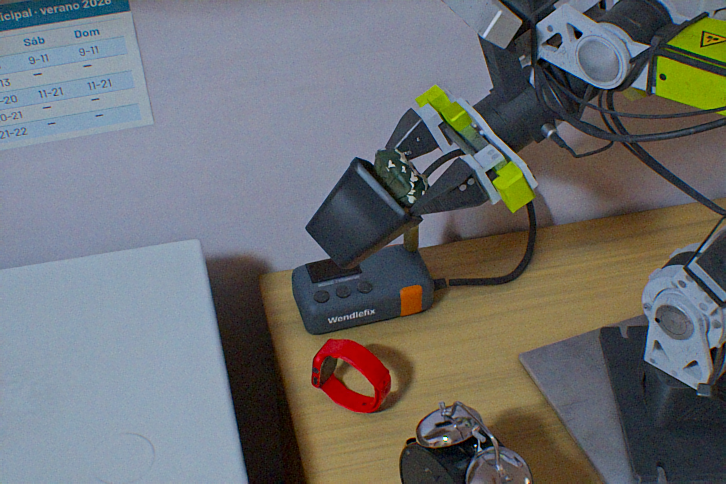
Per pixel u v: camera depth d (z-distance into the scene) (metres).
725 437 1.083
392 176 0.979
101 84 1.097
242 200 1.224
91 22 1.054
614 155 1.299
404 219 0.966
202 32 1.086
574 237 1.310
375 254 1.230
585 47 0.930
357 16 1.112
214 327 1.067
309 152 1.203
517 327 1.211
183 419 0.988
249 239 1.261
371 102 1.180
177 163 1.176
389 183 0.985
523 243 1.304
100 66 1.085
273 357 1.358
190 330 1.063
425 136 1.045
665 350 1.049
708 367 1.025
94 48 1.071
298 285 1.204
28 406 1.001
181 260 1.130
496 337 1.202
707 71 0.875
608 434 1.099
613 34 0.914
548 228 1.321
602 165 1.304
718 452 1.071
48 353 1.045
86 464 0.956
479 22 0.911
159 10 1.062
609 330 1.183
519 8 0.988
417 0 1.115
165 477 0.945
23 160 1.133
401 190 0.977
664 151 1.311
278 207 1.241
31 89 1.084
